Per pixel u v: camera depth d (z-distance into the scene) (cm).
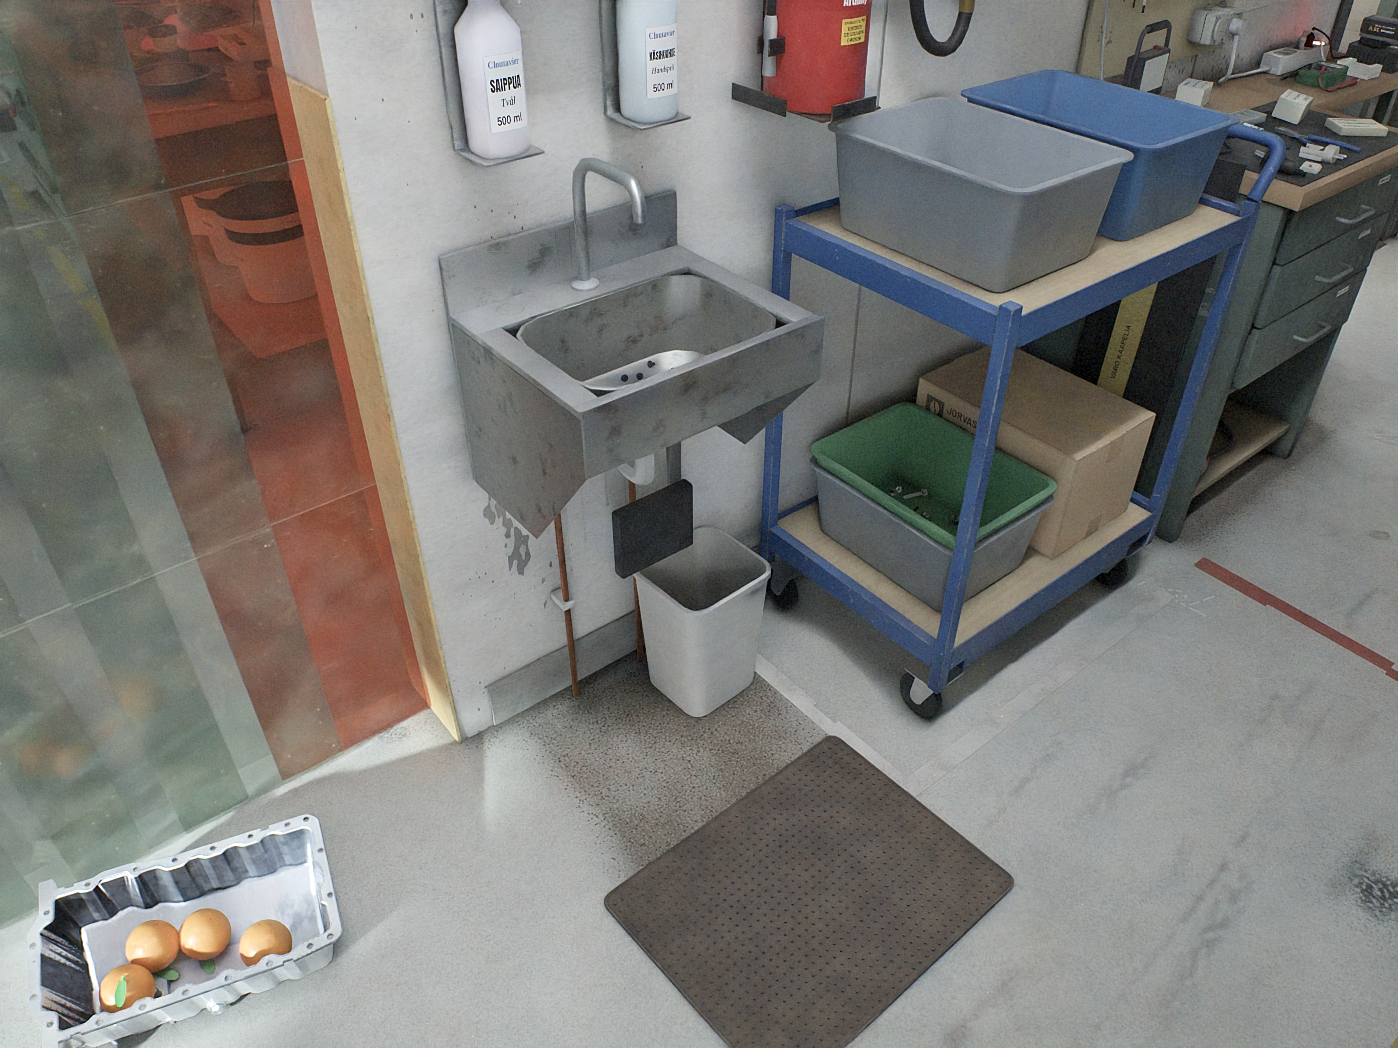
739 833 182.1
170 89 246.8
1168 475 214.2
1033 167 169.2
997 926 167.9
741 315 157.7
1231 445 261.1
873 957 163.3
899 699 207.9
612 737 200.0
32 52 337.7
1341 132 220.8
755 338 145.2
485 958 163.3
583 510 189.7
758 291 157.3
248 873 167.5
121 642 219.7
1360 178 207.2
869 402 230.5
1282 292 211.8
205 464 273.7
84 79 265.8
